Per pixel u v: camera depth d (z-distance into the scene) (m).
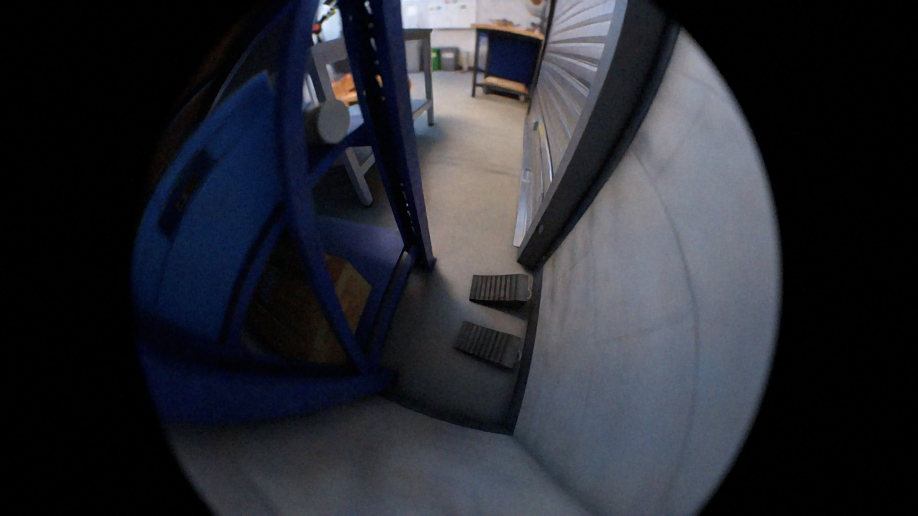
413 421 0.396
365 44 0.139
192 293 0.056
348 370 0.427
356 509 0.080
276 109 0.081
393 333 0.664
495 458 0.288
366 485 0.123
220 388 0.054
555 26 0.422
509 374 0.615
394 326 0.673
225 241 0.099
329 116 0.183
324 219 0.694
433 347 0.649
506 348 0.559
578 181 0.372
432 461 0.233
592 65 0.210
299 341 0.298
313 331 0.308
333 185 0.982
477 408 0.570
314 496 0.067
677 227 0.117
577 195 0.408
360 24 0.099
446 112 1.380
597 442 0.161
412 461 0.215
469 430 0.442
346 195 0.937
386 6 0.067
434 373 0.615
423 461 0.225
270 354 0.302
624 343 0.194
